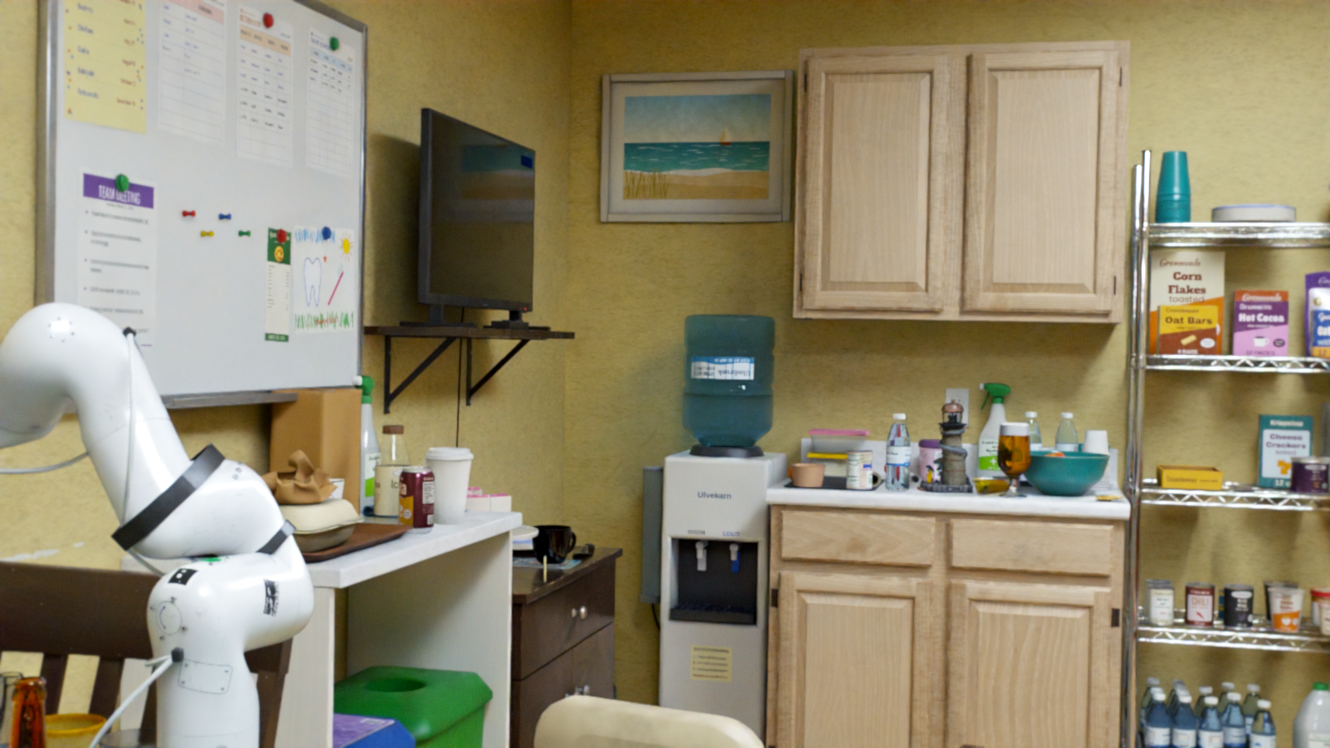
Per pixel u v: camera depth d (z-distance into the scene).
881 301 4.263
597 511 4.806
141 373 1.518
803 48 4.324
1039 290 4.172
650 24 4.740
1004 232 4.182
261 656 1.804
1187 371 4.386
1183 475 4.112
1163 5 4.385
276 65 2.920
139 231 2.488
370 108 3.372
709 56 4.698
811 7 4.622
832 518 3.999
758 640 4.321
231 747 1.452
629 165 4.756
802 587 4.016
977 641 3.920
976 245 4.200
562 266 4.770
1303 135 4.303
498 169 3.773
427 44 3.677
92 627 1.892
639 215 4.737
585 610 3.657
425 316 3.706
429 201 3.351
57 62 2.270
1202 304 4.269
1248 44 4.333
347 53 3.219
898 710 3.966
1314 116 4.295
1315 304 4.210
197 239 2.661
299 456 2.662
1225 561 4.370
